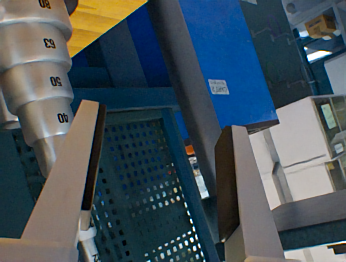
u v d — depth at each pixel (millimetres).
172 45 813
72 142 91
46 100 290
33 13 278
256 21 1683
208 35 1199
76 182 85
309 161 1440
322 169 1422
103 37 881
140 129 890
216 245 696
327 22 3102
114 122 814
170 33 813
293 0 3097
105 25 416
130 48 940
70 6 333
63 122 294
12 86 283
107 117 800
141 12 1090
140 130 889
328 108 1514
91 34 426
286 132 1476
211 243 943
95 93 779
